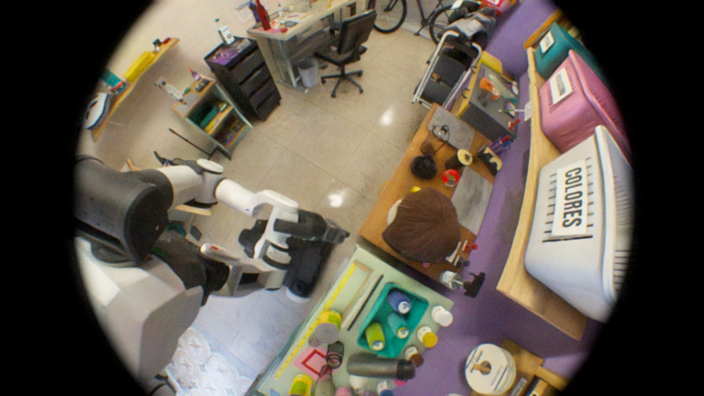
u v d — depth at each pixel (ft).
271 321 4.049
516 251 0.553
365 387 1.529
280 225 1.267
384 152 5.197
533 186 0.605
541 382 0.366
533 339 0.704
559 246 0.375
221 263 1.526
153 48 1.773
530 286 0.500
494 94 2.183
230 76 3.180
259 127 5.326
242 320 3.992
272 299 4.198
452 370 1.131
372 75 5.956
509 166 2.102
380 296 1.700
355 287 1.829
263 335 3.928
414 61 6.303
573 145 0.559
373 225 2.113
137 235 0.436
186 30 2.129
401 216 1.315
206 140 4.659
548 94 0.659
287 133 5.278
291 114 5.448
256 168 4.998
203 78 3.116
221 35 2.738
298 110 5.488
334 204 4.820
